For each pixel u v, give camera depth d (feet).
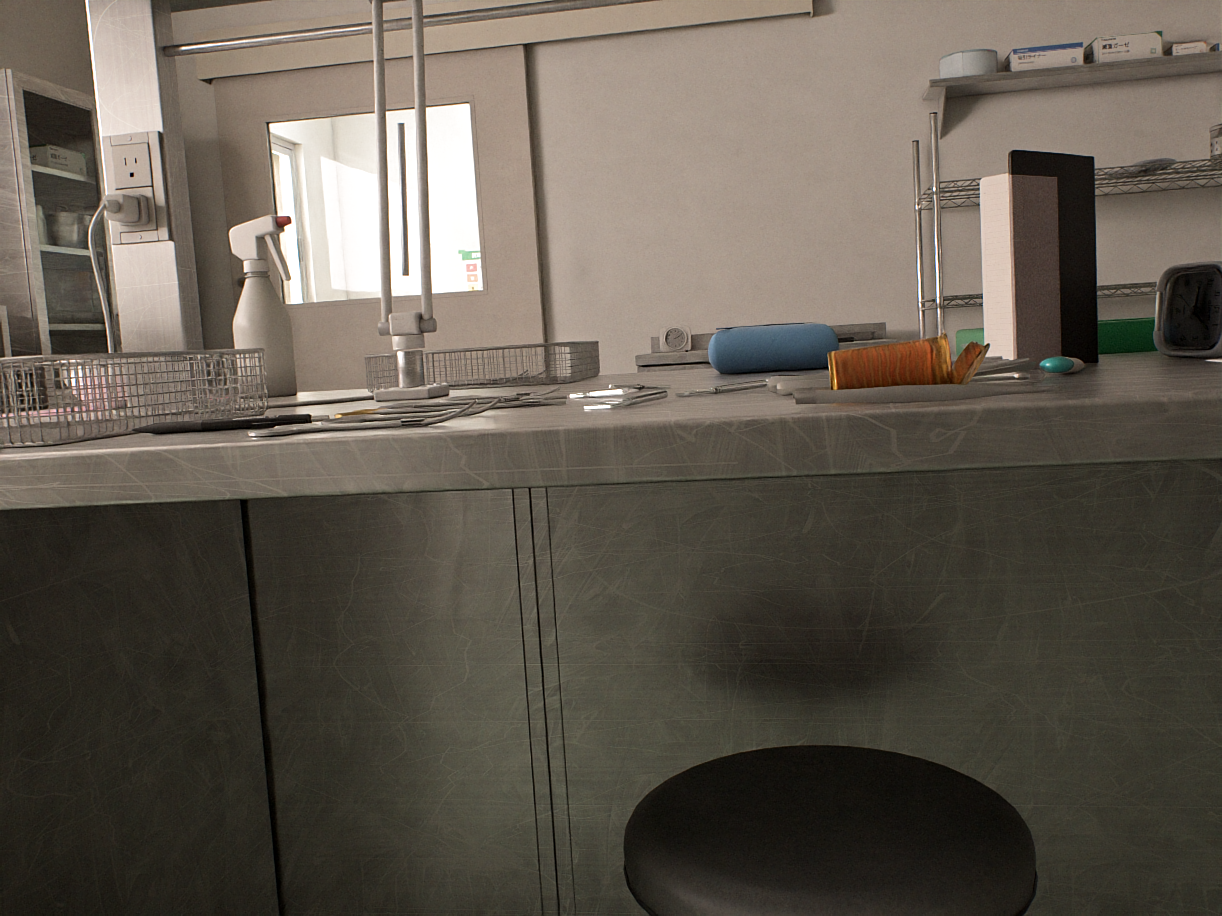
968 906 2.590
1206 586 3.719
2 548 2.960
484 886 4.262
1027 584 3.813
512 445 2.082
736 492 3.945
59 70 14.107
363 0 14.399
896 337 13.743
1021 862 2.759
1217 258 13.052
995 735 3.884
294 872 4.389
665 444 2.034
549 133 14.184
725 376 4.080
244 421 2.597
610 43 13.941
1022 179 3.001
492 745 4.196
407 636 4.207
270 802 4.374
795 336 4.160
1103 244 13.241
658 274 14.143
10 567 2.987
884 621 3.906
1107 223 13.209
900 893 2.584
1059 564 3.789
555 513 4.062
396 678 4.232
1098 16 12.991
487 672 4.169
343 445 2.137
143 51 4.054
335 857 4.353
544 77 14.120
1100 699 3.813
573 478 2.069
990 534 3.816
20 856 2.974
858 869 2.689
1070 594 3.793
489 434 2.088
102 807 3.326
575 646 4.102
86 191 13.214
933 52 13.329
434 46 14.000
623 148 14.050
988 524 3.814
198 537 3.924
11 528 2.997
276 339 5.017
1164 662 3.766
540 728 4.158
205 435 2.463
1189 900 3.834
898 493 3.853
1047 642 3.822
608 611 4.067
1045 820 3.887
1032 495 3.780
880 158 13.555
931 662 3.894
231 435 2.403
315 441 2.148
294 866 4.386
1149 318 4.143
